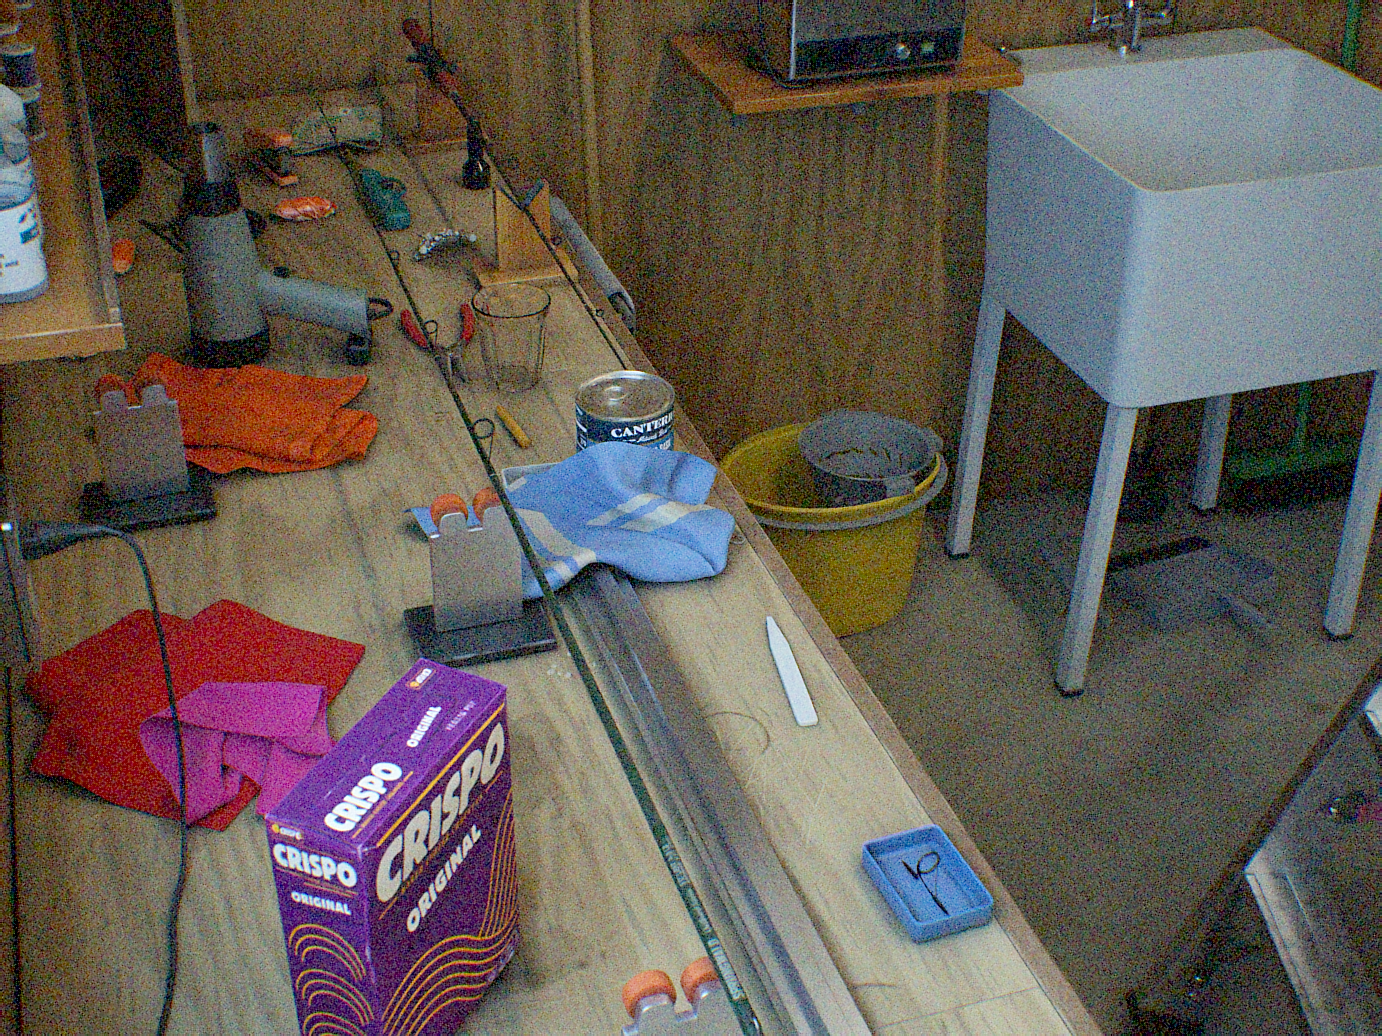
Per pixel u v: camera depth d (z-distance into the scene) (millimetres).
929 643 3011
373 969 1015
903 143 2944
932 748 2783
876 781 1343
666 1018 1004
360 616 1510
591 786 1334
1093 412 3361
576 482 1596
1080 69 2836
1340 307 2628
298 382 1841
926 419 3246
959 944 1206
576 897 1238
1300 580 3183
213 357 1863
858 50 2523
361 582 1552
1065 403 3329
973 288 3133
